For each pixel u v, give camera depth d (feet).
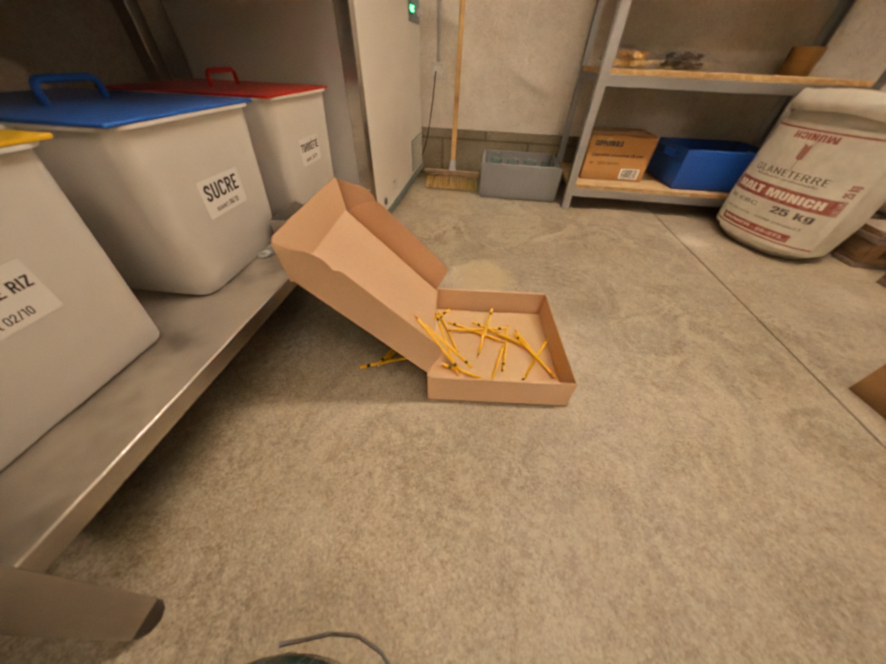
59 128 1.149
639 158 4.756
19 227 0.974
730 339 2.771
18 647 1.227
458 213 4.744
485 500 1.695
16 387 1.020
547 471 1.826
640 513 1.673
